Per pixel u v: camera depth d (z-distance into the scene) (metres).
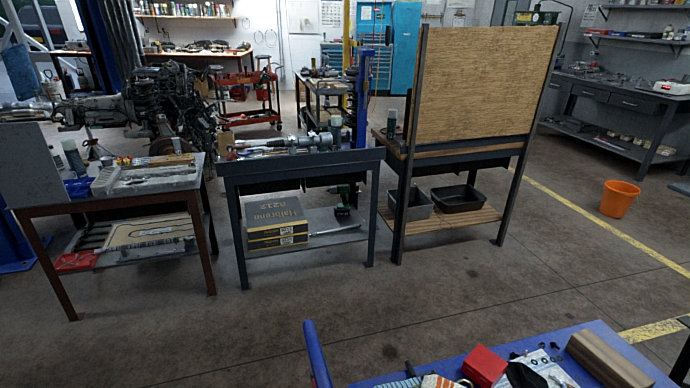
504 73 2.118
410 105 2.122
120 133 5.113
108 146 4.659
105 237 2.283
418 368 1.313
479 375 1.235
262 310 2.223
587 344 1.310
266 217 2.411
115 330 2.082
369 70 2.062
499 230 2.791
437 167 2.458
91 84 7.745
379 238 2.911
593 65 4.831
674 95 3.532
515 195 2.600
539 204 3.432
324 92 3.663
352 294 2.352
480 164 2.550
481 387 1.246
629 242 2.900
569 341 1.361
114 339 2.027
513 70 2.125
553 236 2.963
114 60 5.224
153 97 3.368
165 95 3.575
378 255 2.716
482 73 2.077
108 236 2.293
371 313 2.210
